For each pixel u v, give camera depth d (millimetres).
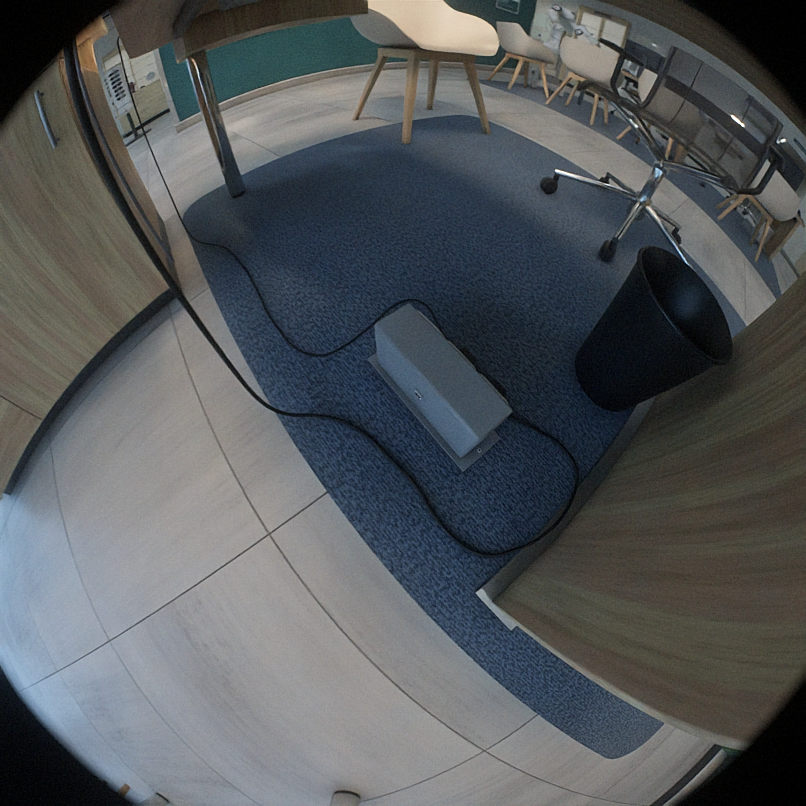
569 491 481
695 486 222
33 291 236
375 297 624
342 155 909
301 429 512
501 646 377
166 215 803
